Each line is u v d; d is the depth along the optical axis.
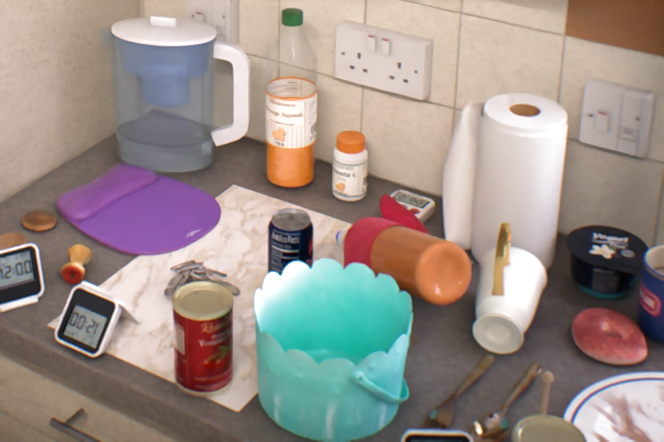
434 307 1.620
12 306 1.630
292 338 1.524
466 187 1.724
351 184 1.860
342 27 1.860
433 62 1.819
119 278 1.693
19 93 1.910
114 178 1.905
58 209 1.857
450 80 1.811
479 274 1.600
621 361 1.497
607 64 1.660
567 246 1.640
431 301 1.504
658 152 1.656
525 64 1.732
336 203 1.870
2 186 1.921
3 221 1.838
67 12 1.968
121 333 1.578
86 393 1.608
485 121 1.644
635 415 1.390
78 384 1.541
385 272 1.569
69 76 2.005
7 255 1.627
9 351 1.606
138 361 1.524
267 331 1.490
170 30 1.901
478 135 1.675
